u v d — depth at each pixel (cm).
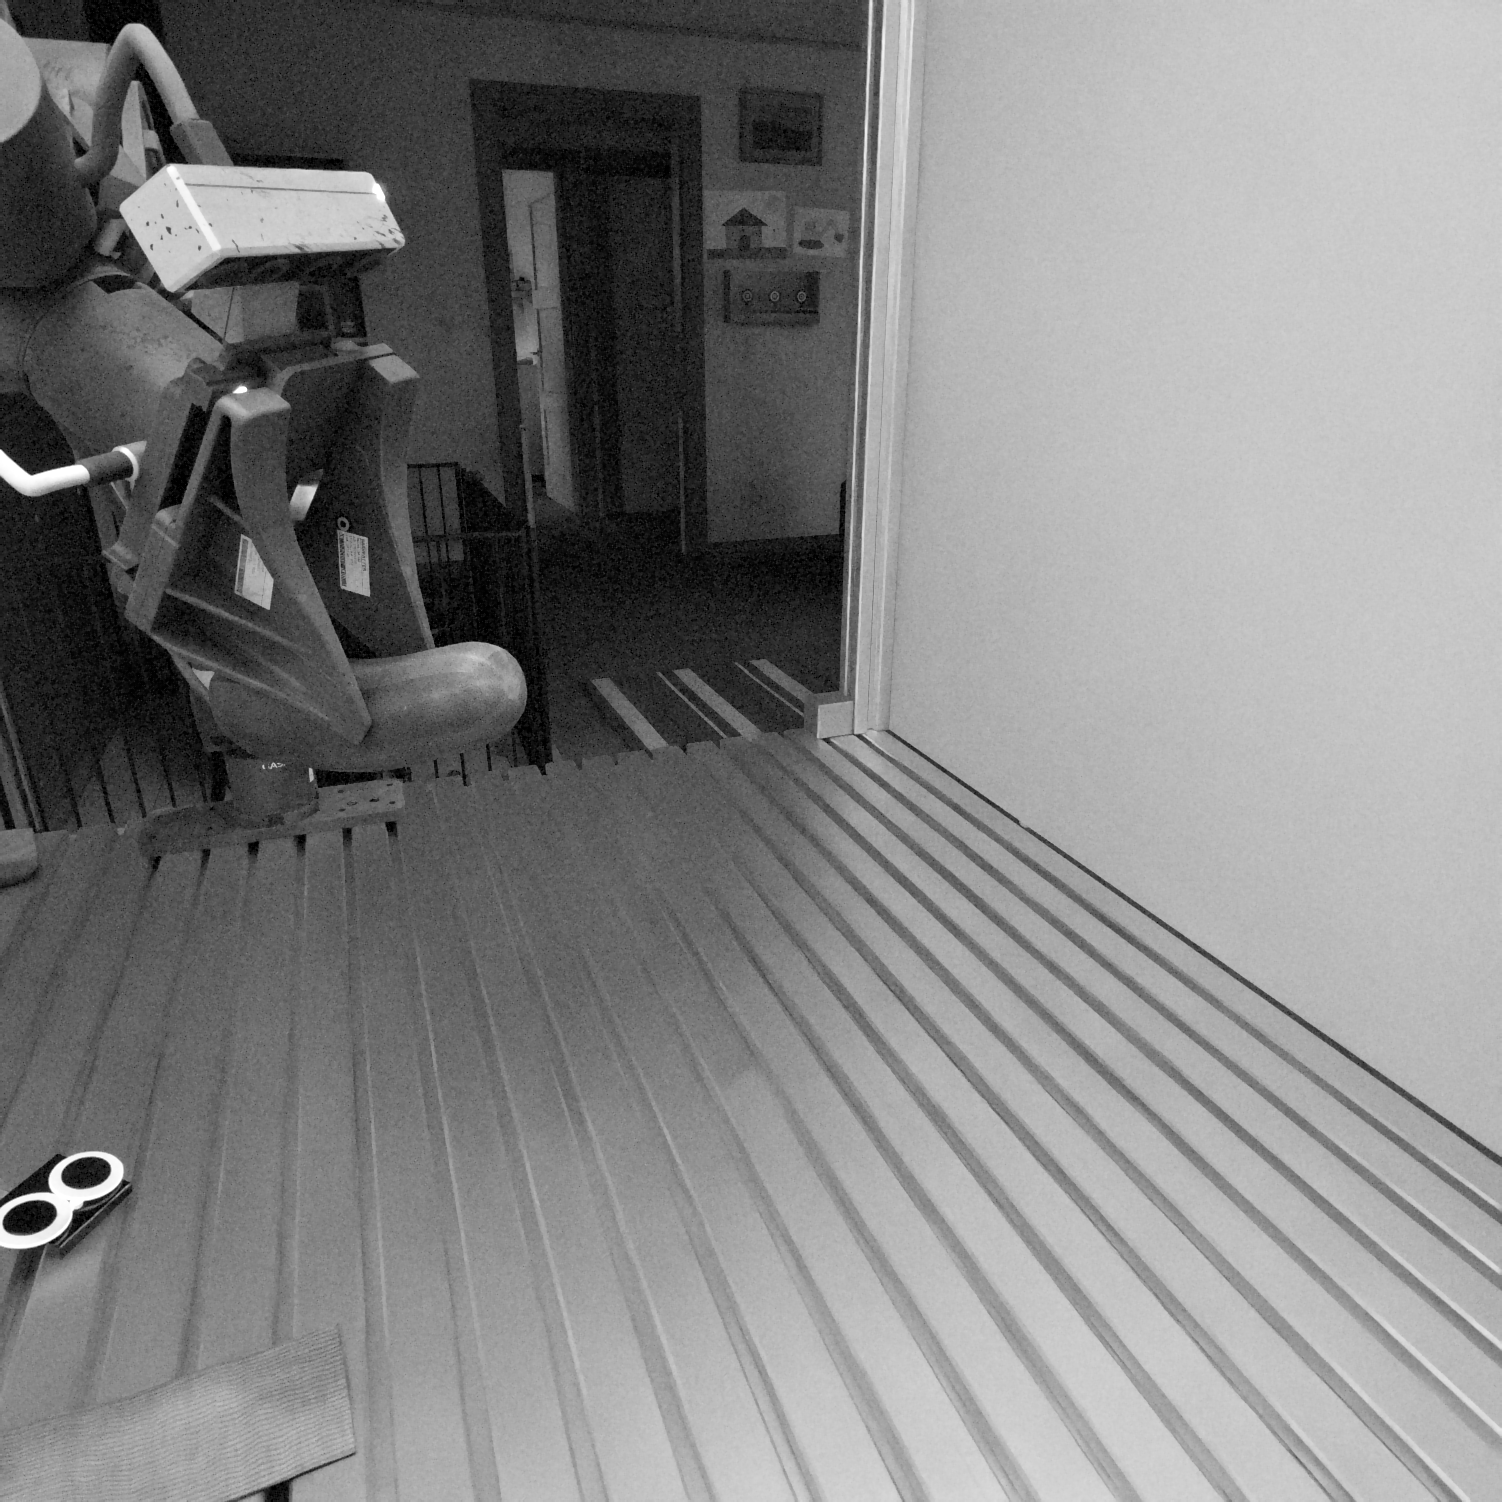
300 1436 38.2
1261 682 61.3
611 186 624.9
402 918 74.7
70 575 281.9
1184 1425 39.3
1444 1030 53.4
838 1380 40.6
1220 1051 59.3
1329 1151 53.0
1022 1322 43.0
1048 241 73.6
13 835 83.8
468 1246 46.5
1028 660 82.6
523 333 871.5
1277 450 58.1
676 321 520.4
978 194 80.5
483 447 501.1
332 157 416.0
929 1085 56.4
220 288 32.8
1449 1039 53.2
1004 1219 47.9
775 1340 42.2
